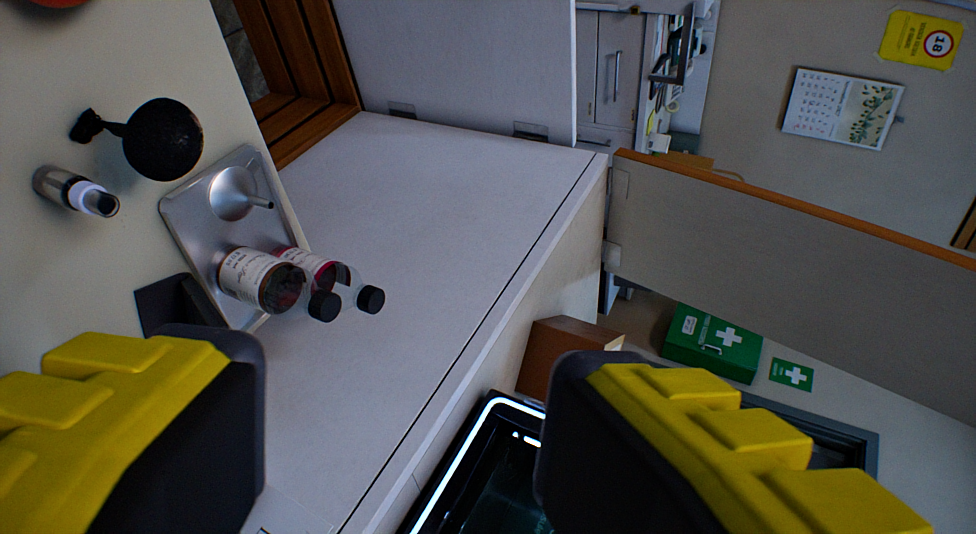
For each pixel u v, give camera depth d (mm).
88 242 438
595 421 54
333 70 1127
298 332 694
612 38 1810
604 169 943
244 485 55
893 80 1893
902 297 741
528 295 744
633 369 63
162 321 523
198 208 529
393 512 537
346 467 544
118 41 415
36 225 395
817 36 1943
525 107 975
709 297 996
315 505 515
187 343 54
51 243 409
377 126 1113
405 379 621
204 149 521
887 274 738
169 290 522
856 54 1909
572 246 885
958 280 668
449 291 723
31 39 353
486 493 608
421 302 713
